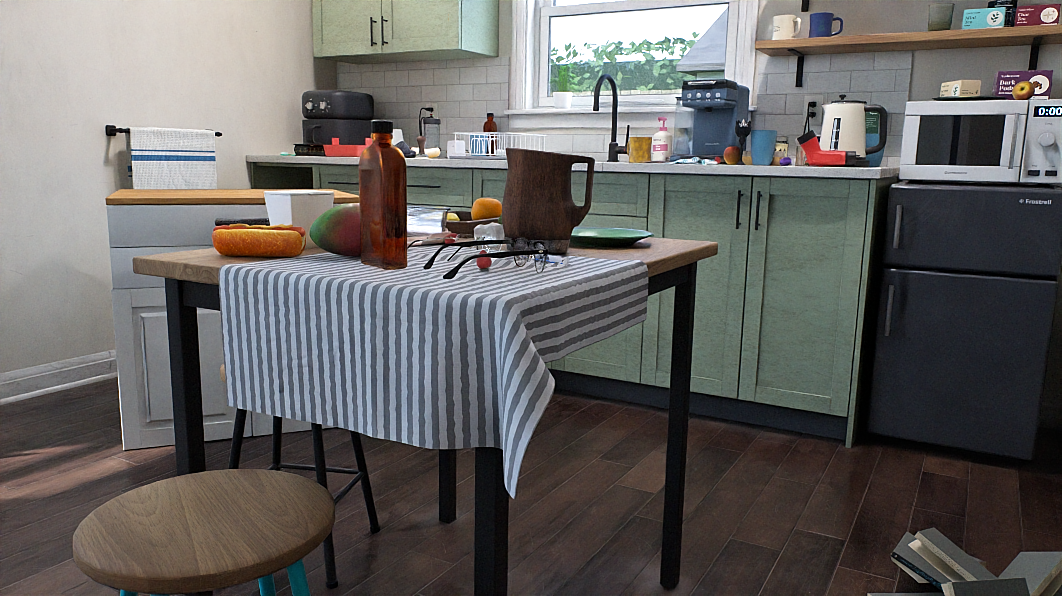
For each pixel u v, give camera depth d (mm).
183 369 1309
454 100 3924
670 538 1746
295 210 1378
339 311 1065
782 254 2667
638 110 3434
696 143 3067
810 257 2624
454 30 3494
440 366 991
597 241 1517
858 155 2641
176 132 3383
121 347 2454
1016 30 2555
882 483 2359
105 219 3236
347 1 3770
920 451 2626
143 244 2430
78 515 2064
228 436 2622
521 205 1369
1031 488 2342
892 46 2832
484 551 1051
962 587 1617
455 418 1002
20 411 2868
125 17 3220
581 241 1538
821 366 2658
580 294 1096
